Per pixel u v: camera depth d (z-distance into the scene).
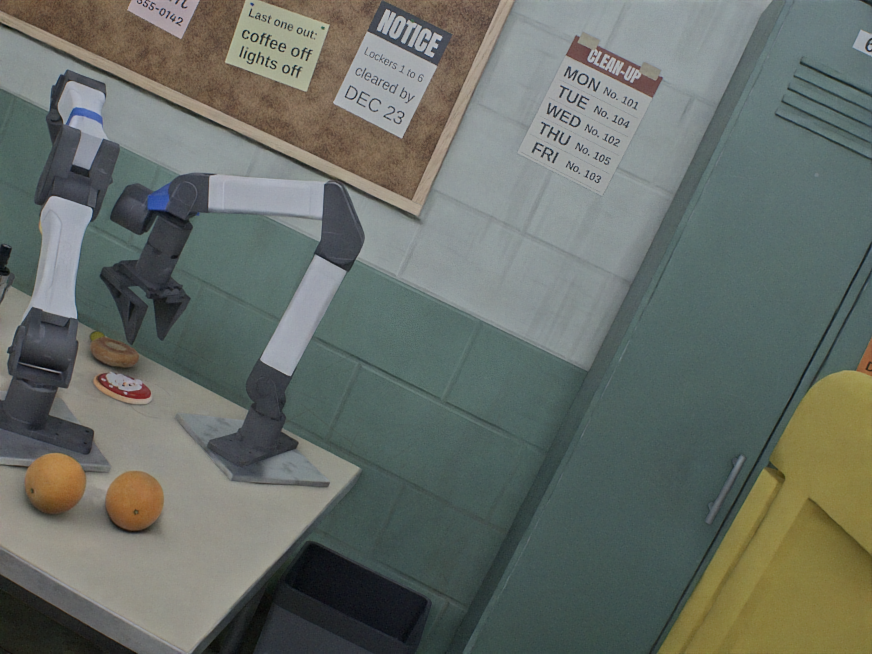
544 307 2.067
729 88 1.845
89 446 1.329
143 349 2.257
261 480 1.513
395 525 2.190
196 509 1.342
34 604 1.105
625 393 1.605
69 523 1.162
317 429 2.198
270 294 2.180
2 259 1.602
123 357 1.693
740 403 1.571
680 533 1.616
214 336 2.218
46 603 1.101
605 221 2.021
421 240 2.100
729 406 1.575
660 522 1.620
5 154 2.266
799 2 1.479
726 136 1.527
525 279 2.068
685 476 1.603
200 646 1.063
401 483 2.175
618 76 1.979
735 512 1.596
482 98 2.039
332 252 1.497
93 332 1.762
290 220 2.151
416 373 2.138
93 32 2.172
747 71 1.601
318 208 1.495
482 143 2.050
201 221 2.191
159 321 1.610
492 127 2.042
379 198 2.085
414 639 1.968
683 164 1.977
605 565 1.647
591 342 2.057
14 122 2.251
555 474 1.646
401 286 2.121
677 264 1.564
